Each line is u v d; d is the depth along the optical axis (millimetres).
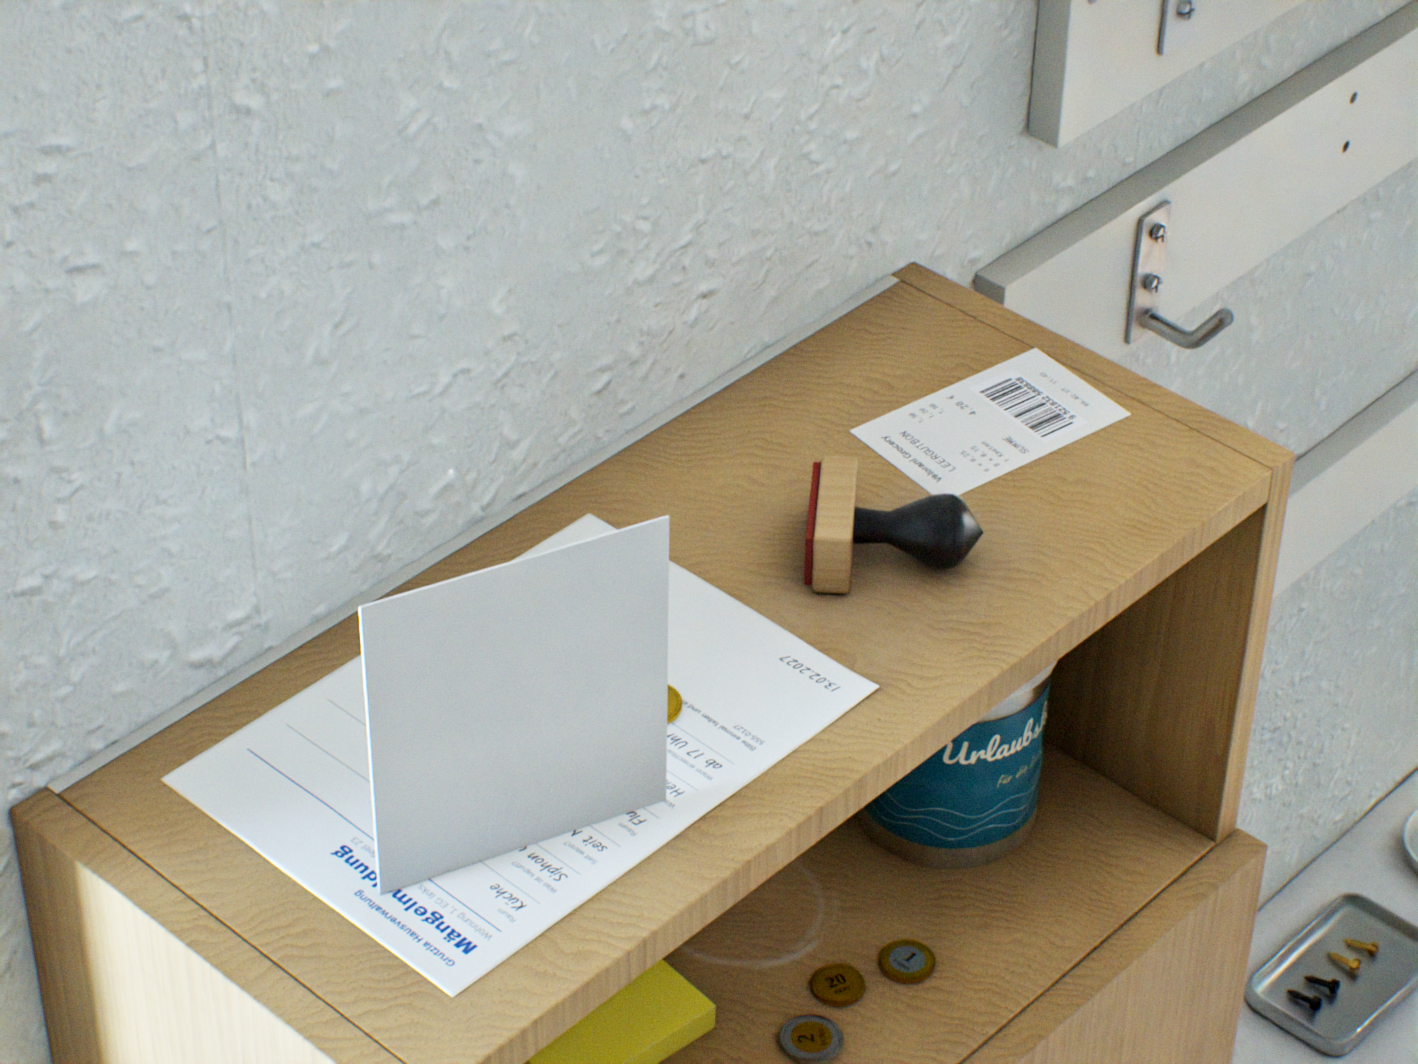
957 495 1165
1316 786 1969
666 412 1247
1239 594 1268
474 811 1024
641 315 1210
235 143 1004
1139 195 1437
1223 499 1207
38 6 918
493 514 1192
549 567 978
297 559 1117
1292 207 1551
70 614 1041
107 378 1006
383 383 1111
